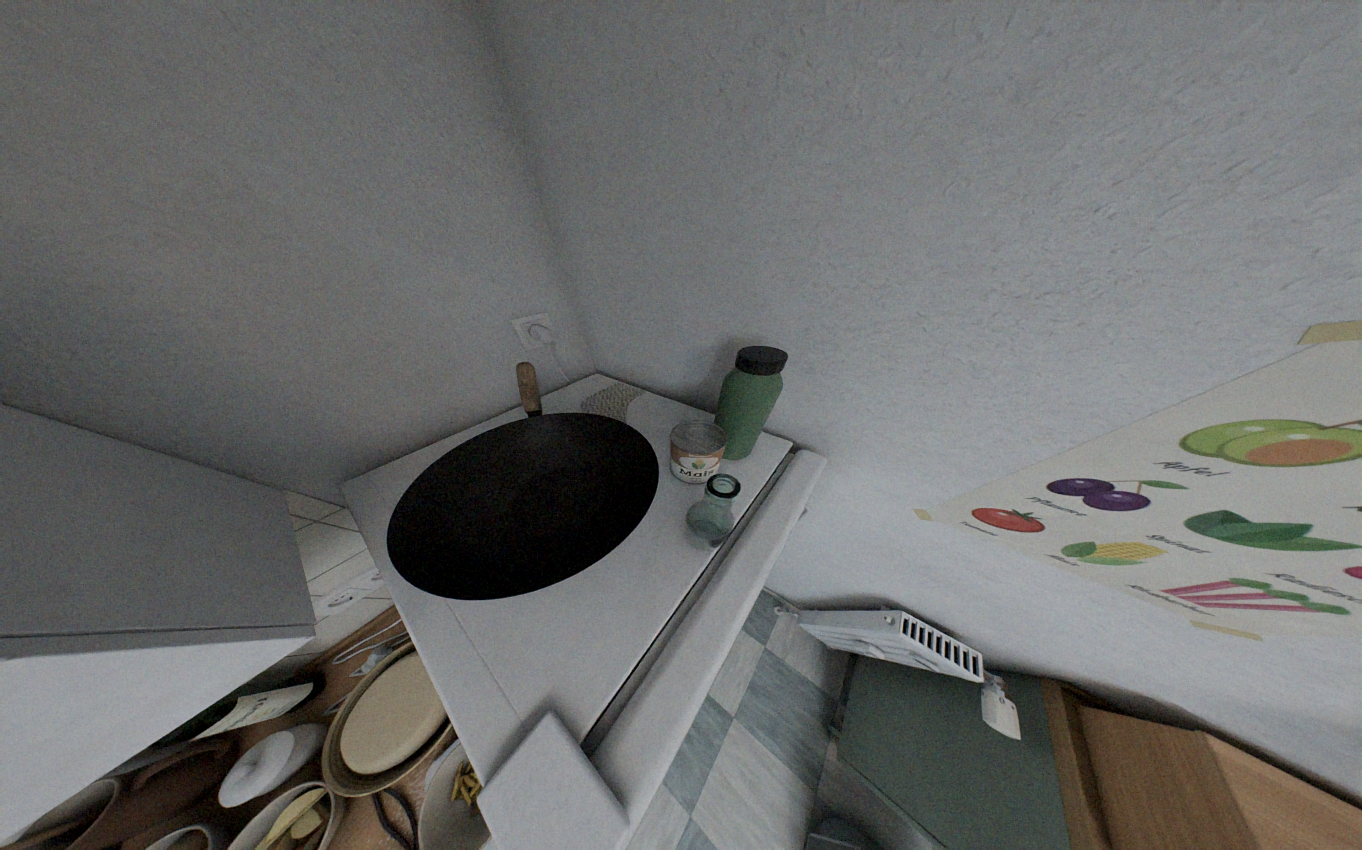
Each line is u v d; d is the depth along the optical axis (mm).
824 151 228
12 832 165
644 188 333
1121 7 137
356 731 446
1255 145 141
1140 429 236
